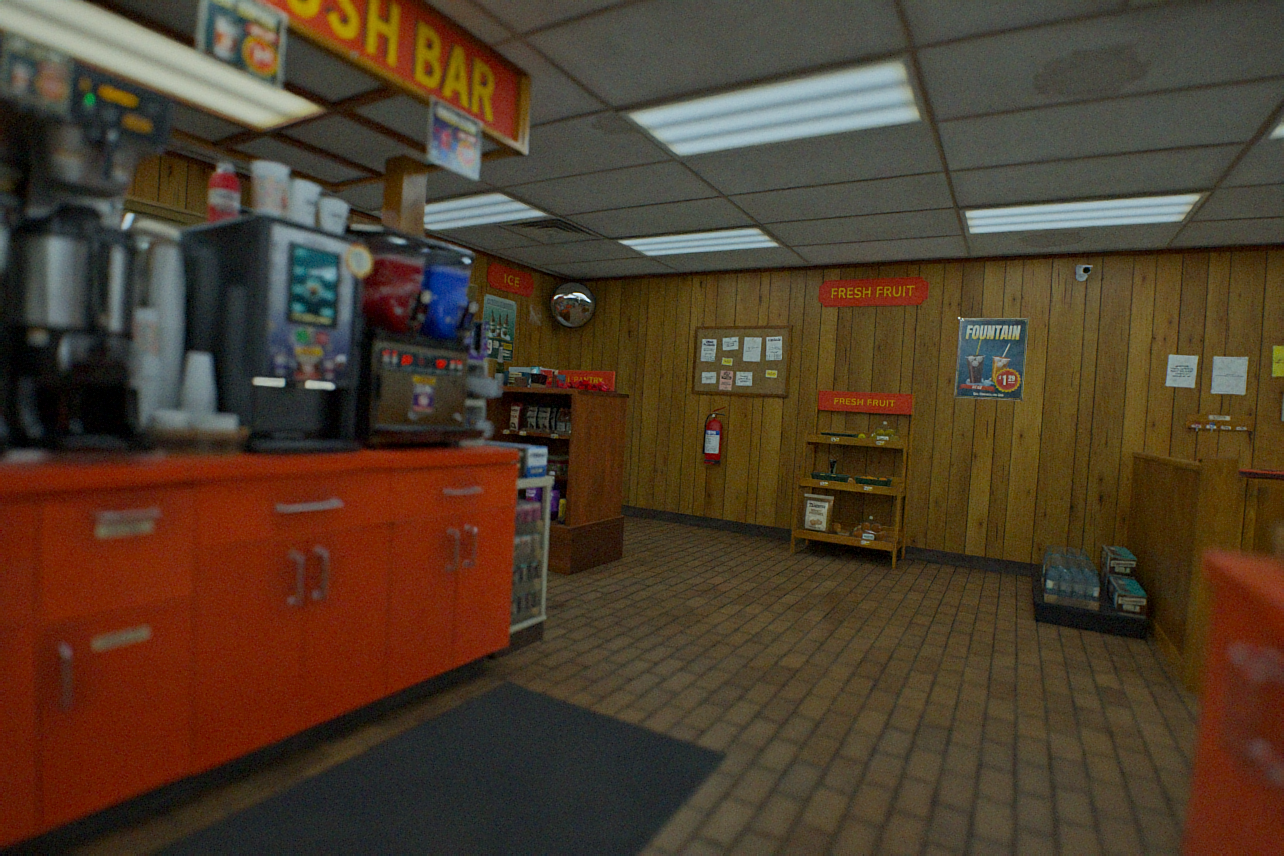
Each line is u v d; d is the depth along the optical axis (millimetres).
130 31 1757
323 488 1803
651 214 4304
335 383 1929
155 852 1394
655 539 5287
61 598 1293
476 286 5597
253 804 1596
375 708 2094
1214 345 4130
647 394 6271
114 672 1383
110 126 1396
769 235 4583
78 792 1331
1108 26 1962
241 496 1607
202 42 1504
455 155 2214
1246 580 871
